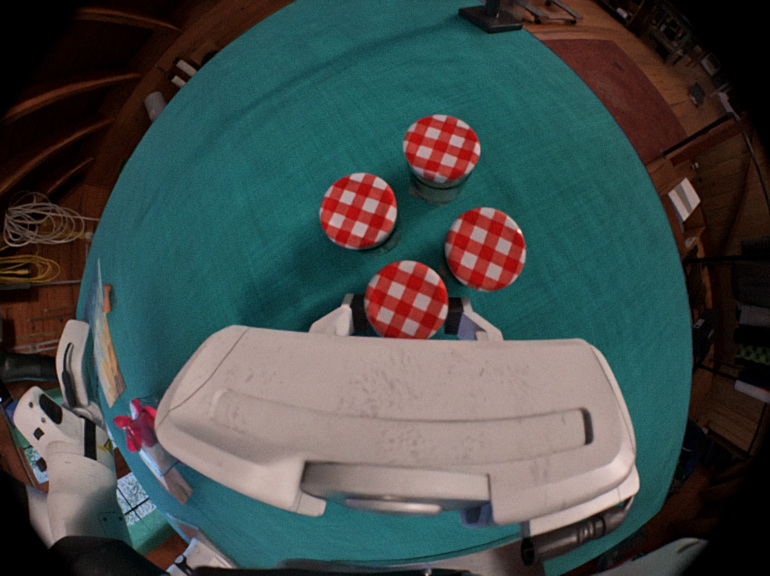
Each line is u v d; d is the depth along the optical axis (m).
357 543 0.204
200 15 0.512
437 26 0.151
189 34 0.609
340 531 0.207
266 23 0.198
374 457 0.059
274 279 0.200
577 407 0.059
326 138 0.184
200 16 0.520
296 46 0.188
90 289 0.358
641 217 0.125
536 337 0.157
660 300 0.122
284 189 0.195
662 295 0.121
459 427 0.065
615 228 0.135
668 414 0.113
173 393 0.065
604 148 0.129
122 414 0.347
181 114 0.236
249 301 0.207
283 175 0.194
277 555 0.249
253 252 0.204
